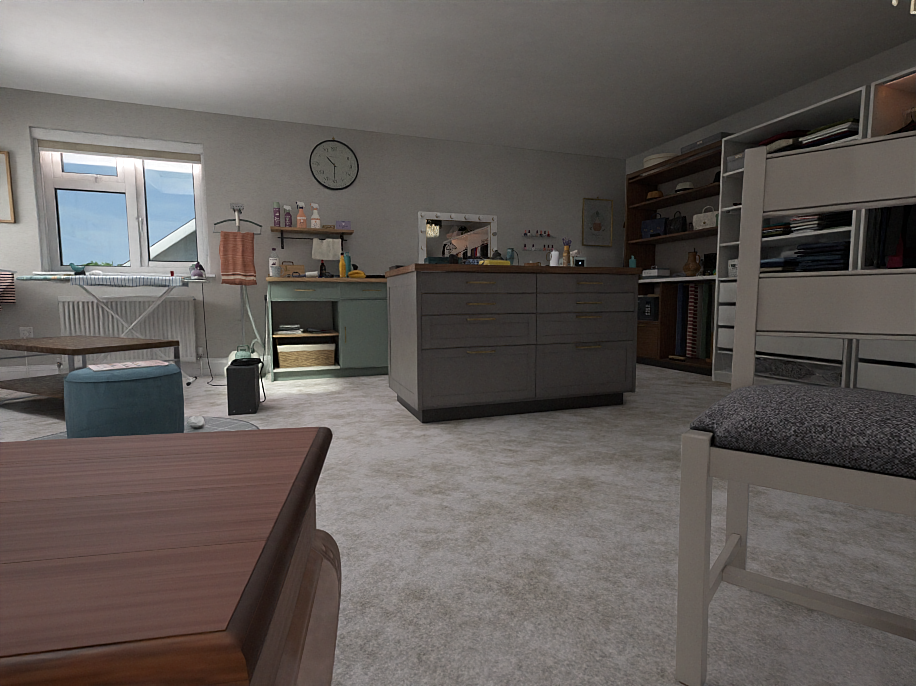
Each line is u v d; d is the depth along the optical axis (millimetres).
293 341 4668
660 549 1341
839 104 3209
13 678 183
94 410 1991
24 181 3919
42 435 2533
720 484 1806
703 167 4611
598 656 944
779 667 920
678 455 2137
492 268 2692
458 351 2678
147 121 4164
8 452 441
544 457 2116
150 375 2093
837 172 1050
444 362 2660
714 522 1502
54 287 4036
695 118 4531
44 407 3200
